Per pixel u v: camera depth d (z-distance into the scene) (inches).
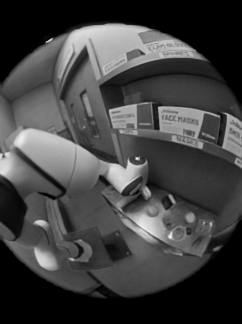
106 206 53.16
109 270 16.30
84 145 64.33
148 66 4.83
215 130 3.40
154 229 12.67
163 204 16.26
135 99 10.38
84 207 55.10
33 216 21.83
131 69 5.92
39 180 3.11
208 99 3.79
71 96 36.14
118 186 12.05
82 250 10.39
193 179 11.78
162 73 6.14
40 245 3.98
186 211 12.73
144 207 17.85
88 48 6.65
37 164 2.78
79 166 4.83
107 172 13.89
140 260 19.58
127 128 11.60
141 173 12.17
